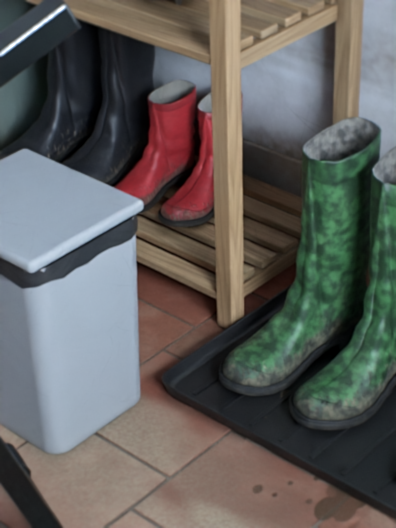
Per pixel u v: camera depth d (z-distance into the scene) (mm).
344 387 2042
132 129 2589
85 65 2590
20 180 1969
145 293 2378
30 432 2017
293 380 2138
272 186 2554
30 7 2706
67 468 1989
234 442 2030
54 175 1980
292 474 1966
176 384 2146
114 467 1989
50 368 1909
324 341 2180
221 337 2223
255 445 2023
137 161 2652
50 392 1936
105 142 2559
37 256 1791
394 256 1991
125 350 2027
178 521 1889
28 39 1139
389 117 2309
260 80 2482
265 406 2093
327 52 2338
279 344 2127
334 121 2327
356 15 2202
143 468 1985
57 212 1888
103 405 2040
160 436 2046
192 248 2372
